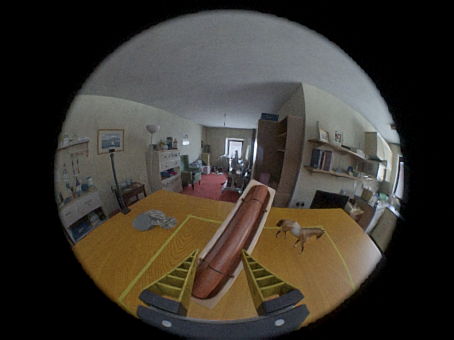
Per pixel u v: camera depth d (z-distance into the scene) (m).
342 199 0.745
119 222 0.326
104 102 0.472
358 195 0.831
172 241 0.344
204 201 0.713
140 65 0.325
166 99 1.421
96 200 0.578
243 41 0.288
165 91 1.116
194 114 2.622
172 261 0.250
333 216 0.487
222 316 0.076
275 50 0.329
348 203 0.754
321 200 0.897
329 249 0.249
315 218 0.509
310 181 1.042
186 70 0.706
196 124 3.855
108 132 0.814
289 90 0.979
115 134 0.973
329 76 0.328
